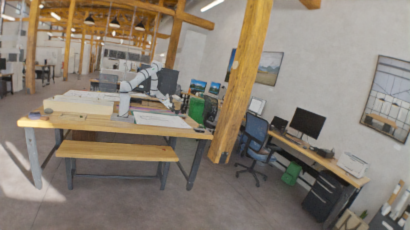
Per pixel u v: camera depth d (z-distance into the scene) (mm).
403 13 750
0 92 3836
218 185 2266
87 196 1604
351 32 1678
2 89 3965
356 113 1800
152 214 1586
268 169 3053
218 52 5519
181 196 1921
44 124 1232
